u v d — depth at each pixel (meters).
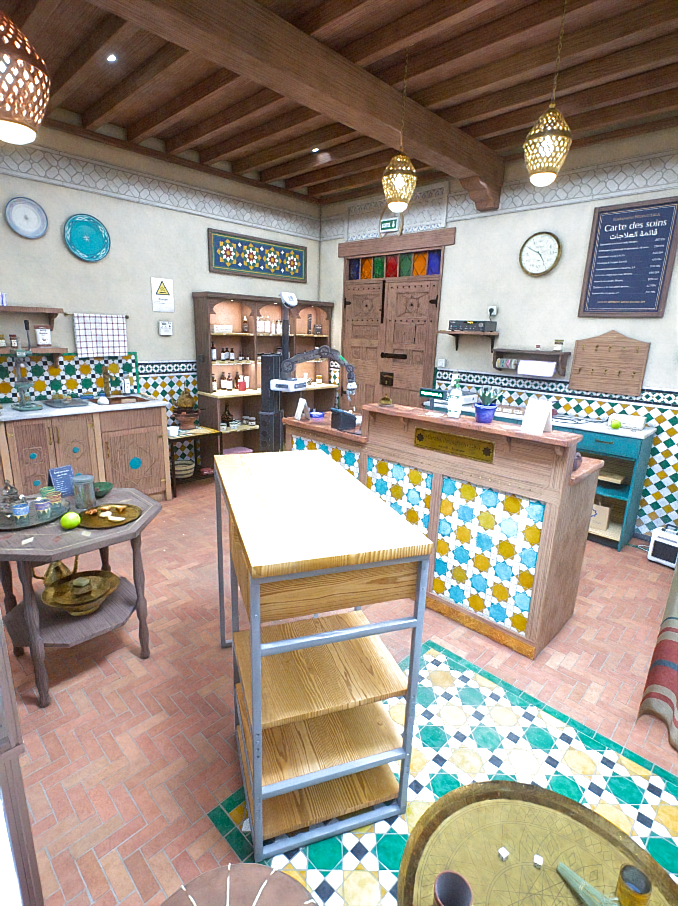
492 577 2.388
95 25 2.542
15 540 1.793
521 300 4.063
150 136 3.769
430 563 2.640
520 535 2.245
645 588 2.991
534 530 2.193
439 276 4.567
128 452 3.869
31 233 3.551
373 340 5.269
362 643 1.645
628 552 3.488
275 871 1.120
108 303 4.059
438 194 4.439
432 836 1.062
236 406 5.199
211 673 2.140
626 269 3.483
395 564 1.307
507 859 1.020
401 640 2.411
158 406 3.969
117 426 3.757
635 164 3.343
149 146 4.042
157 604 2.652
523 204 3.913
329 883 1.345
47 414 3.343
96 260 3.897
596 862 1.020
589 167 3.543
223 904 1.025
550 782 1.670
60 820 1.490
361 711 1.630
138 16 1.936
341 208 5.287
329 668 1.519
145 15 1.928
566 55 2.499
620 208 3.438
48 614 2.087
